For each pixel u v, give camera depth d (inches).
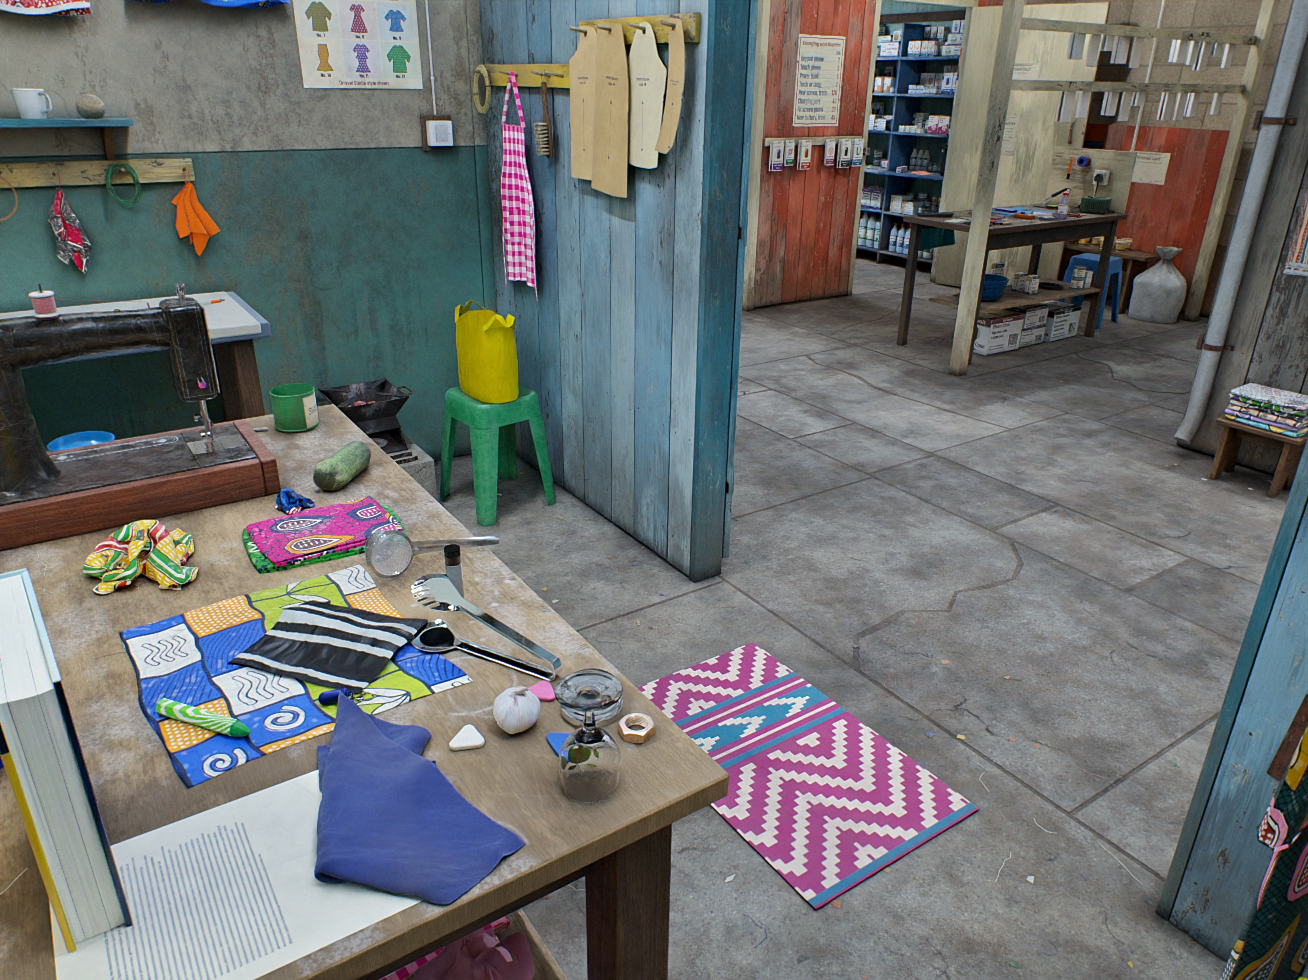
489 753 37.23
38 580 49.19
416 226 138.28
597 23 107.40
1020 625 109.88
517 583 49.75
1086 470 154.65
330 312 135.49
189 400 57.73
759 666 100.92
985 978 66.42
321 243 131.46
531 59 123.38
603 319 122.51
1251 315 150.81
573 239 124.53
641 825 34.37
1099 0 265.36
